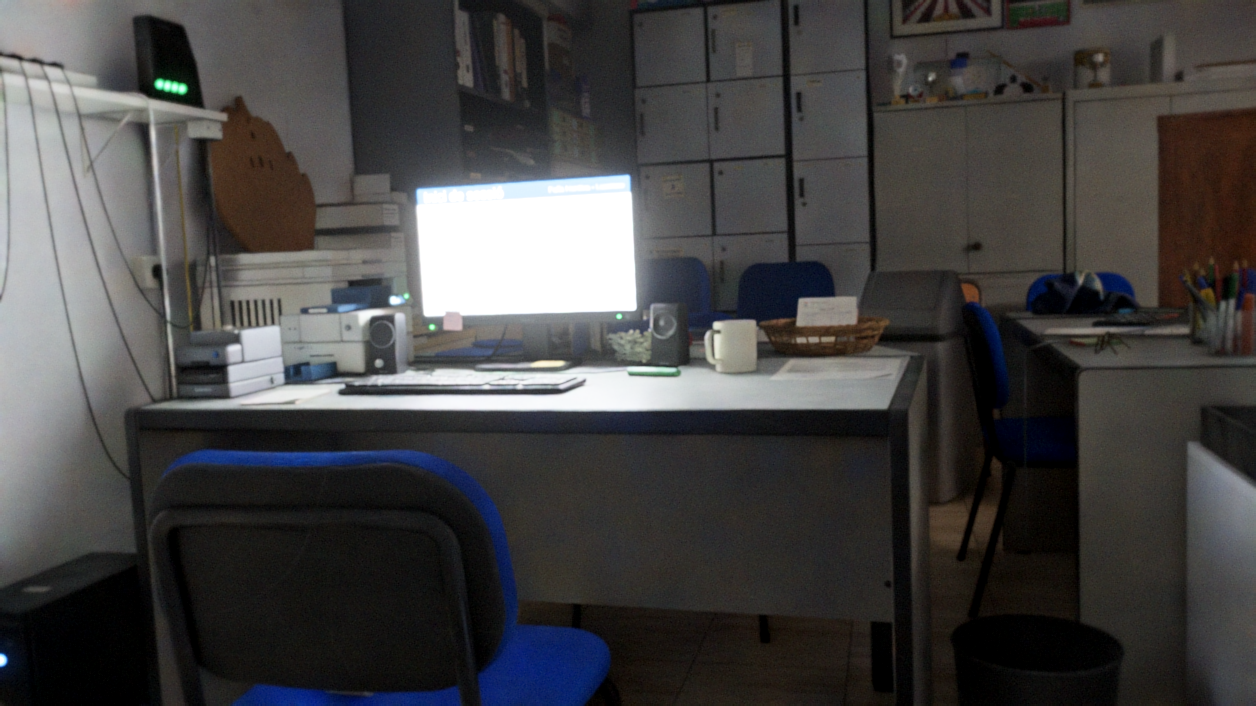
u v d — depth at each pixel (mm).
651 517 2317
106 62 2501
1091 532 1897
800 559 2229
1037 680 1644
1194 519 1764
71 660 2059
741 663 2518
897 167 4806
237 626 1178
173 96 2509
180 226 2748
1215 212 3409
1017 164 4686
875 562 2183
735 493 2255
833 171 4879
